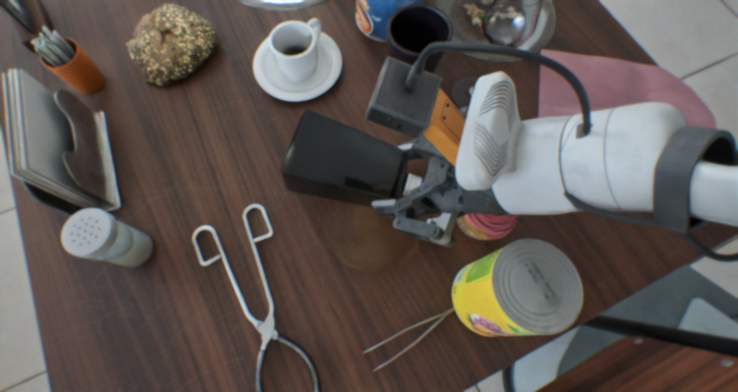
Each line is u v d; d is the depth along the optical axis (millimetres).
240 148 477
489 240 436
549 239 436
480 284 338
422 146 404
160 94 504
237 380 387
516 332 326
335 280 421
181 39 490
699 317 824
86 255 346
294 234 439
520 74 513
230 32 539
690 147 209
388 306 412
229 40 534
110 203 447
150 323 406
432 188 359
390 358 394
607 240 436
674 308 840
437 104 275
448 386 385
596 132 249
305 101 500
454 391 383
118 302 414
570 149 258
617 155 236
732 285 1146
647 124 230
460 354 395
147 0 559
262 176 464
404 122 267
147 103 499
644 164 226
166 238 438
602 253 431
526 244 331
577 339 819
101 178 439
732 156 236
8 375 1068
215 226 442
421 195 367
